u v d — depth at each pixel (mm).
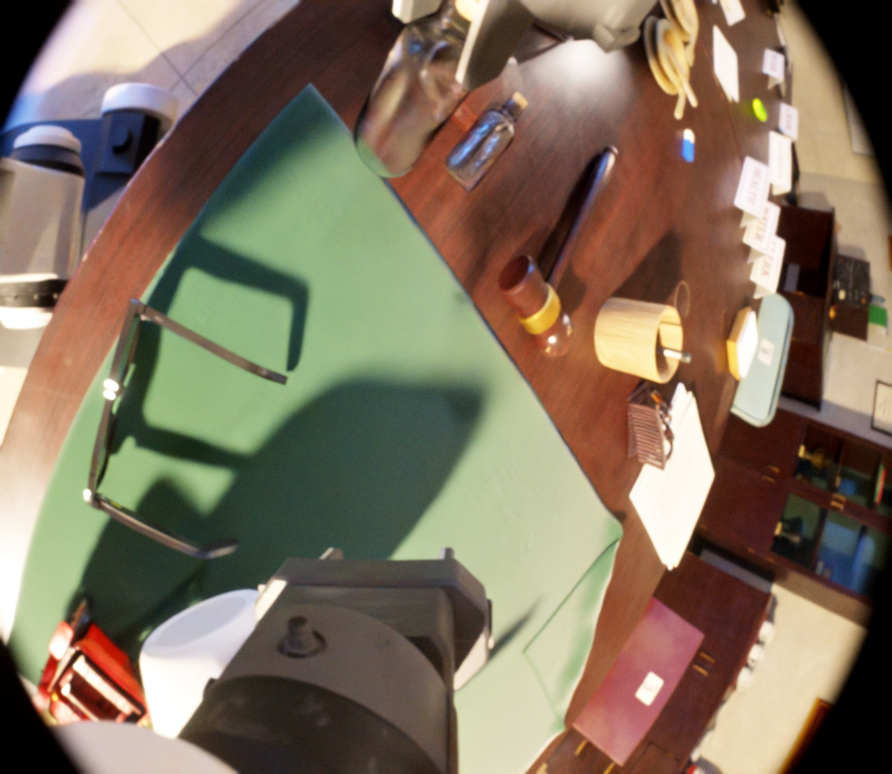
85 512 293
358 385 423
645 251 633
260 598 200
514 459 546
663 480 750
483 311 485
